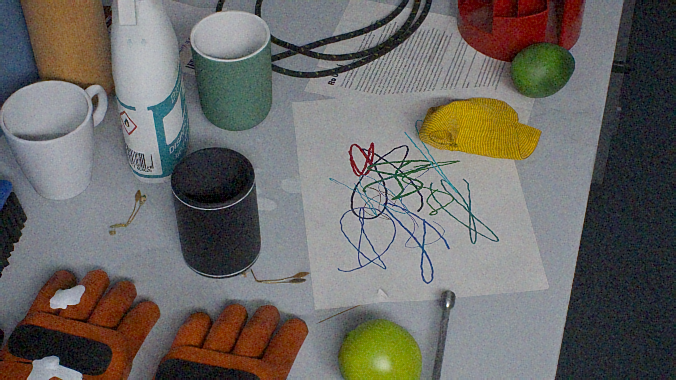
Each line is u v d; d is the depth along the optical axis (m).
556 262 1.175
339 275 1.167
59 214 1.227
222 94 1.248
